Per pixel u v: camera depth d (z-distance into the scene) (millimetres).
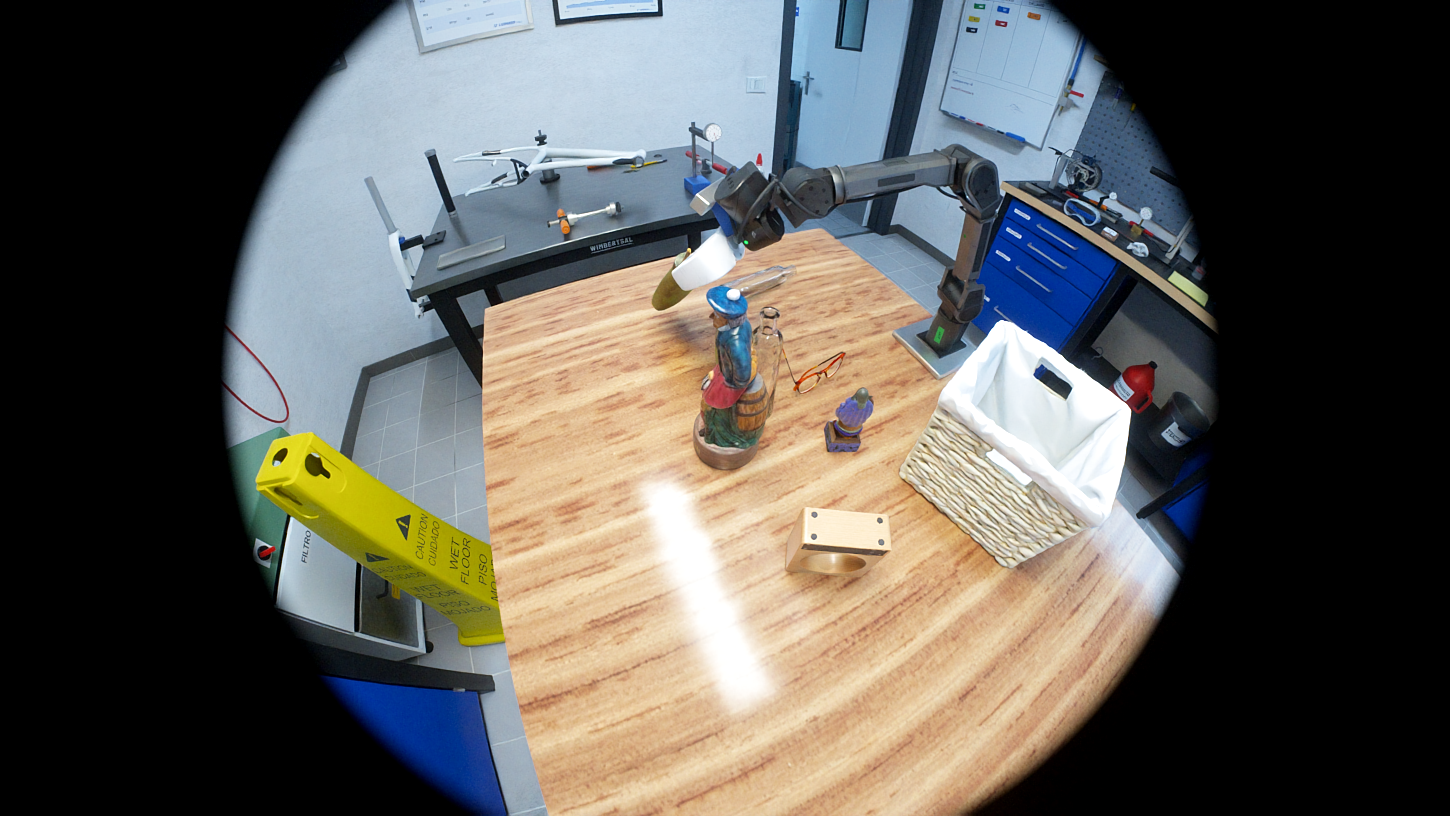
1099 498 348
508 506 551
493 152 1247
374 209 1294
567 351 790
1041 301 1482
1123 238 1148
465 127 1283
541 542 516
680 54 1451
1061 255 1317
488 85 1214
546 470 598
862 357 785
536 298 923
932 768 314
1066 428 513
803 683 398
